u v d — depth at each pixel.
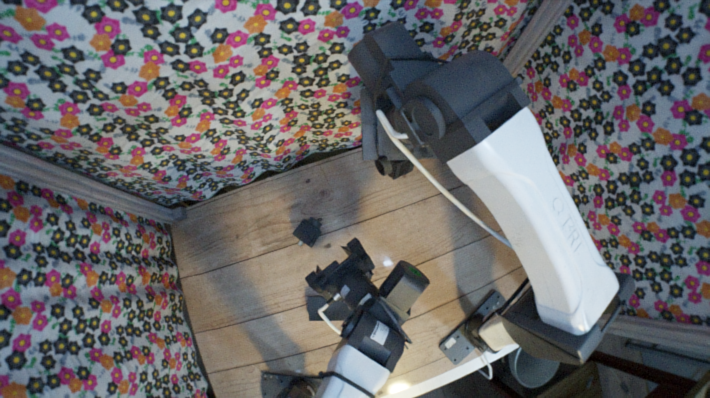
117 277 0.387
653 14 0.193
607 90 0.307
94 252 0.357
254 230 0.620
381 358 0.284
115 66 0.217
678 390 0.494
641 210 0.297
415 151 0.349
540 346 0.202
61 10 0.137
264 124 0.456
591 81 0.327
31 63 0.158
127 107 0.277
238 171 0.578
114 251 0.410
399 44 0.210
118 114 0.285
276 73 0.362
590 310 0.154
